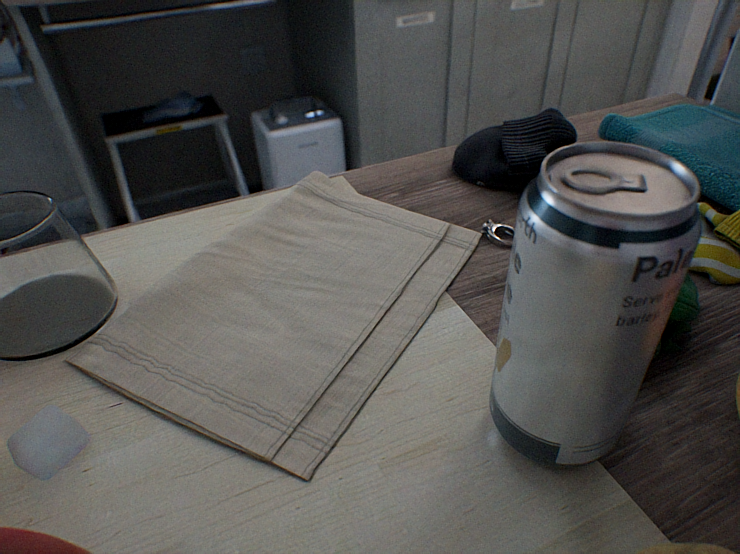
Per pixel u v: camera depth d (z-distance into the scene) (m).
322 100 1.948
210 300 0.377
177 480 0.283
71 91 1.836
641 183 0.207
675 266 0.199
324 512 0.269
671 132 0.542
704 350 0.347
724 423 0.305
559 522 0.263
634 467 0.286
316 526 0.263
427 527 0.262
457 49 1.714
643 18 1.963
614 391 0.238
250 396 0.317
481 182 0.499
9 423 0.311
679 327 0.345
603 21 1.904
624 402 0.248
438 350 0.348
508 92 1.901
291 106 1.804
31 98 1.818
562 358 0.229
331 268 0.407
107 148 2.008
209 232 0.453
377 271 0.403
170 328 0.357
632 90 2.141
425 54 1.686
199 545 0.257
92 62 1.835
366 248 0.425
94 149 1.991
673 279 0.204
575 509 0.268
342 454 0.293
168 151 2.109
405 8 1.578
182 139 2.107
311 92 2.031
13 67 1.661
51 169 1.966
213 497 0.276
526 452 0.275
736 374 0.332
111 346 0.347
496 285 0.398
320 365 0.334
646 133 0.517
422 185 0.508
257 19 1.981
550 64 1.901
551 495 0.274
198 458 0.292
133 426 0.309
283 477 0.283
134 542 0.259
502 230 0.445
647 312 0.210
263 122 1.710
